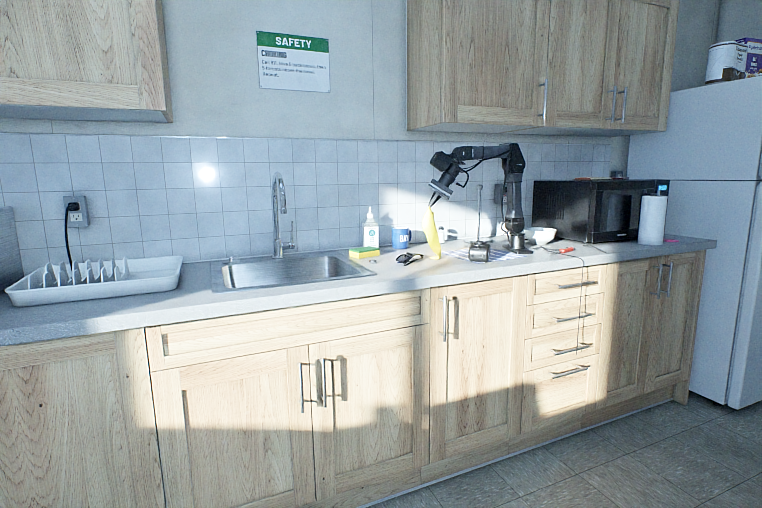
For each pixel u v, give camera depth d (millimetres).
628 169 2510
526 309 1646
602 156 2480
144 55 1228
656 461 1784
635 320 1938
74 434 1087
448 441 1595
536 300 1657
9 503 1054
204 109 1605
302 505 1381
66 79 1171
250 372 1240
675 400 2246
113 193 1525
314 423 1351
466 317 1541
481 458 1762
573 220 1998
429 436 1552
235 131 1661
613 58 1963
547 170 2328
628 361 1965
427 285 1394
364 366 1401
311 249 1856
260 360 1247
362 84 1837
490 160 2164
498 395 1667
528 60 1783
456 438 1612
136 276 1403
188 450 1211
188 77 1567
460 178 2109
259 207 1739
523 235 1832
